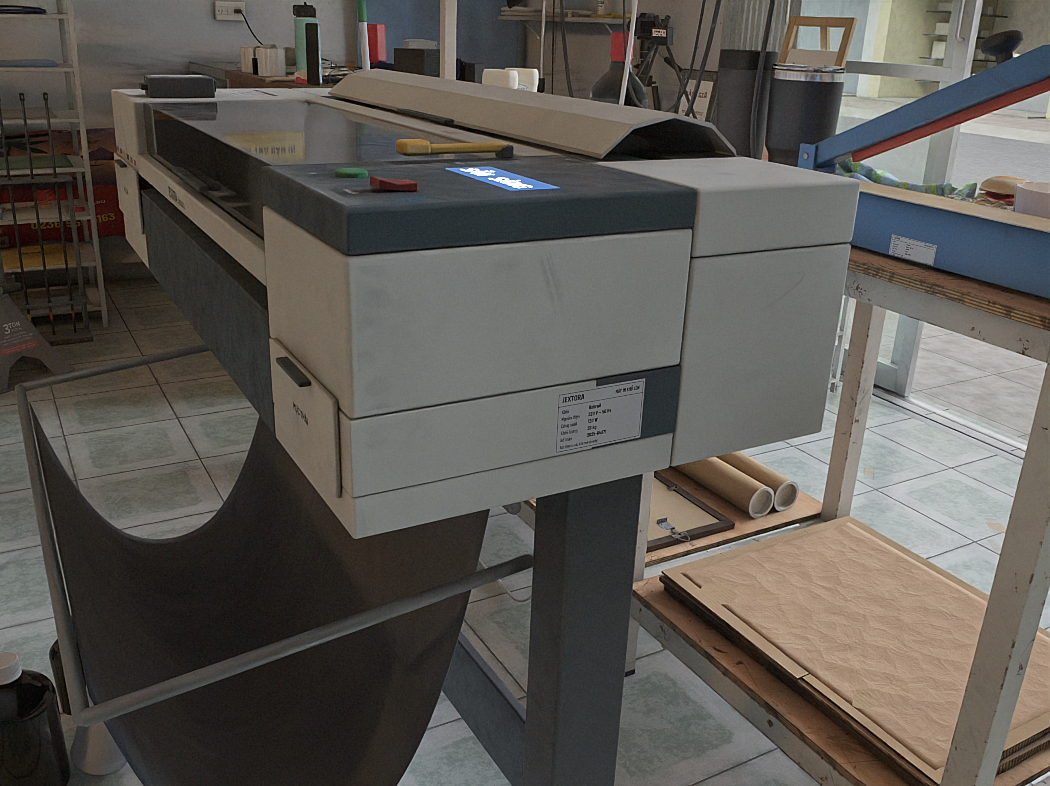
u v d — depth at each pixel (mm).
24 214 3291
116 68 3809
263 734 1124
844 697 1310
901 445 2729
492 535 2164
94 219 3324
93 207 3310
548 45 4466
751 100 1345
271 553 1378
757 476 1913
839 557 1665
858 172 1482
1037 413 920
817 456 2637
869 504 2375
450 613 974
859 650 1412
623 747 1538
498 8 4421
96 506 2216
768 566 1628
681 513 1846
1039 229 913
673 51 3696
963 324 979
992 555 2157
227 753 1080
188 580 1424
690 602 1540
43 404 2774
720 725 1595
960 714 1051
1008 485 2505
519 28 4607
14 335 2898
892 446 2720
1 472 2357
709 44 1233
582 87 4274
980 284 974
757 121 1360
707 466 1944
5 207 3398
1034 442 927
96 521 1413
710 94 3203
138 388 2921
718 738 1565
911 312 1034
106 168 3668
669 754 1526
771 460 2601
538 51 4550
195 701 1149
